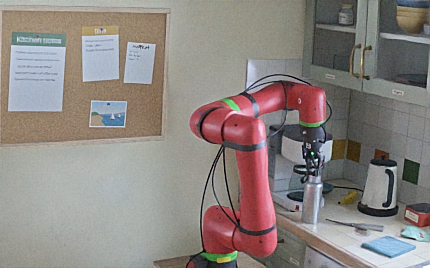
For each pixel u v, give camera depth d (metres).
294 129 2.734
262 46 2.857
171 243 2.781
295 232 2.487
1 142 2.415
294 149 2.618
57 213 2.551
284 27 2.894
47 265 2.556
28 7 2.397
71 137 2.529
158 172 2.715
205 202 2.827
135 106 2.626
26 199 2.492
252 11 2.816
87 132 2.554
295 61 2.930
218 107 2.202
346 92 3.078
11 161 2.451
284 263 2.615
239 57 2.814
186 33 2.696
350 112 3.112
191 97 2.739
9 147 2.424
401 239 2.320
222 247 2.297
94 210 2.615
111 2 2.548
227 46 2.783
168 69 2.681
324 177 3.083
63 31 2.469
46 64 2.455
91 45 2.520
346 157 3.122
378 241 2.282
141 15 2.593
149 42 2.620
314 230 2.432
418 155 2.673
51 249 2.556
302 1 2.920
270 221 2.152
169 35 2.646
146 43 2.615
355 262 2.152
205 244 2.326
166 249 2.774
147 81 2.634
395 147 2.808
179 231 2.790
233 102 2.278
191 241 2.822
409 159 2.723
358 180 3.034
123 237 2.683
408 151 2.731
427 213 2.434
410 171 2.714
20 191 2.478
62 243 2.573
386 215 2.571
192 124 2.221
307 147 2.459
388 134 2.852
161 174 2.722
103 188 2.621
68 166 2.549
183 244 2.807
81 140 2.543
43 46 2.442
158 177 2.718
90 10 2.497
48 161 2.513
